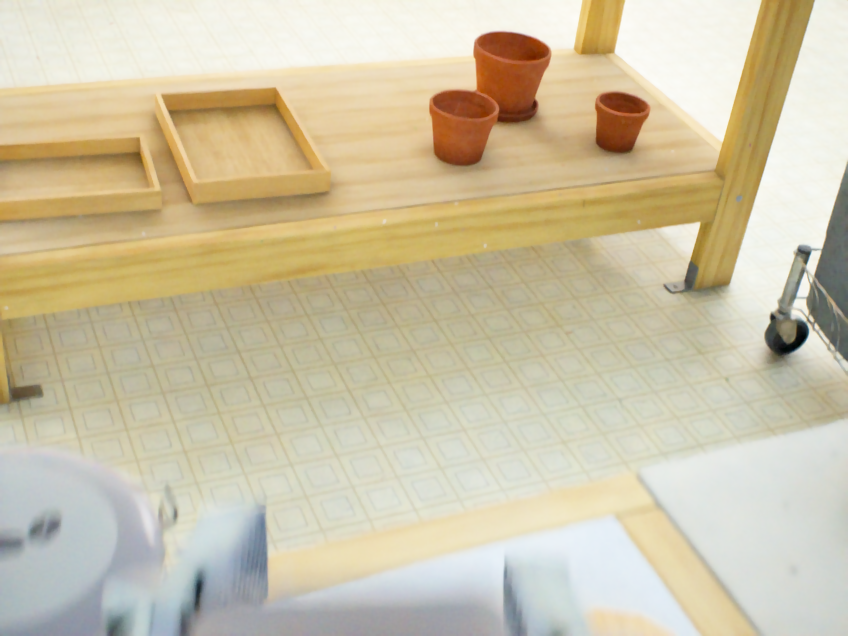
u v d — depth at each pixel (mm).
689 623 602
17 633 336
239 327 2116
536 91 2331
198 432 1885
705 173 2256
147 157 1985
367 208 2005
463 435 1955
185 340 2068
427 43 3222
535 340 2190
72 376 1956
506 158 2207
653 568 631
